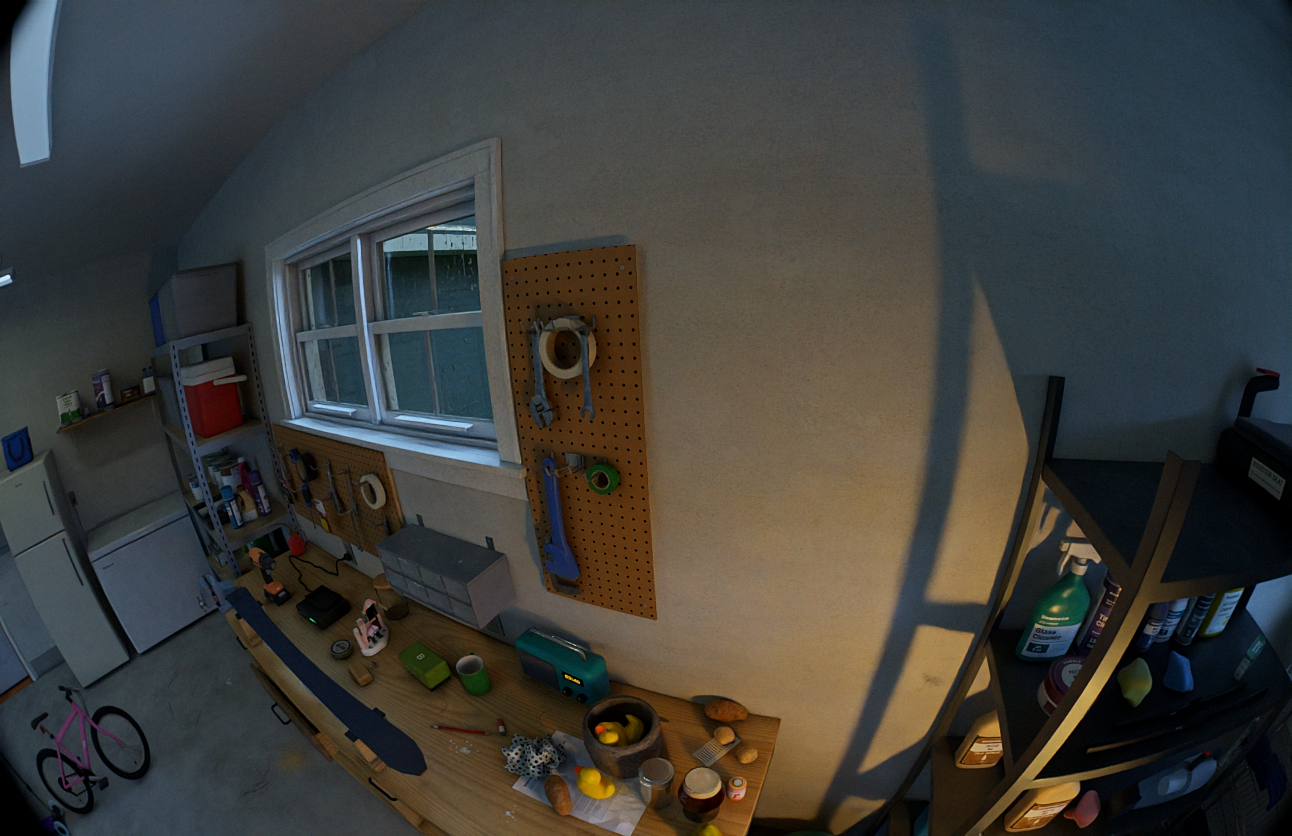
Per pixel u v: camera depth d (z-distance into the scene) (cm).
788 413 77.9
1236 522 26.1
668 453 88.5
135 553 151.5
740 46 62.9
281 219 126.0
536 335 88.0
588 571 101.9
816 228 68.1
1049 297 55.5
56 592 75.3
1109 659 28.9
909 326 66.5
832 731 92.5
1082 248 50.7
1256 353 33.7
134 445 189.2
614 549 97.1
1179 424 47.3
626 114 73.7
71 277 116.1
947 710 77.0
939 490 70.7
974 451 66.7
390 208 101.6
